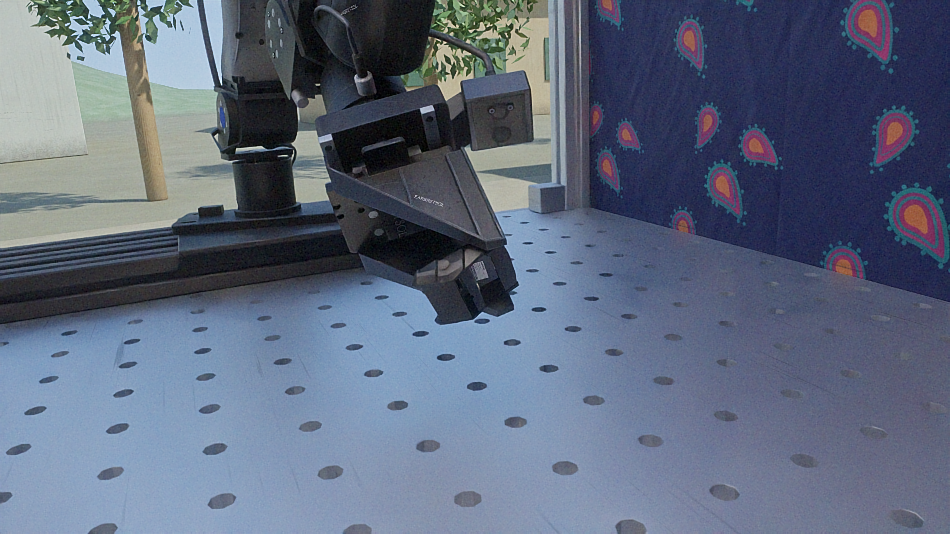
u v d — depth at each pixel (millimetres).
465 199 327
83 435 358
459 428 349
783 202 623
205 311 561
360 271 662
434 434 344
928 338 429
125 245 653
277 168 667
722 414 353
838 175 564
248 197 667
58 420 376
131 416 378
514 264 659
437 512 280
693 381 388
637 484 292
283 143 669
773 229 639
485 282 364
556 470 314
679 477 296
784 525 259
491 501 286
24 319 558
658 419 347
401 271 377
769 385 377
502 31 8704
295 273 648
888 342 426
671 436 330
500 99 397
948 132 473
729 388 377
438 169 349
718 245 692
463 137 415
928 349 412
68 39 5922
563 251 699
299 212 686
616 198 870
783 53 596
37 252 651
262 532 272
